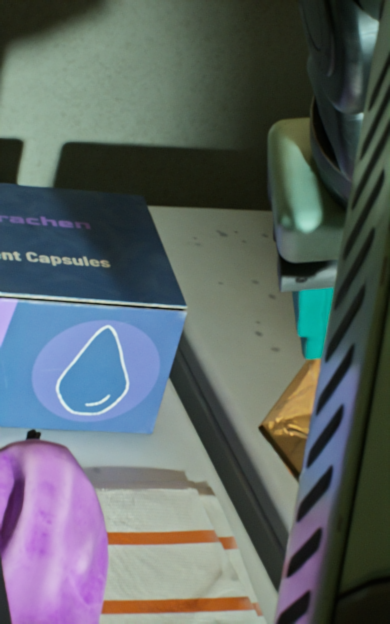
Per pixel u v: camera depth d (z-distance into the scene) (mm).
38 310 950
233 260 1197
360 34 549
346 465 190
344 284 230
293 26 1339
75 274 973
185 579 916
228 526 963
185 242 1201
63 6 1271
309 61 636
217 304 1147
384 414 188
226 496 988
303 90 1375
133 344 977
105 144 1348
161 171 1378
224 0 1308
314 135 644
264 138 1390
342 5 547
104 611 884
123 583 904
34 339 960
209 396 1082
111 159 1358
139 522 944
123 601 893
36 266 970
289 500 997
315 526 207
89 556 754
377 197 212
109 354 977
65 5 1271
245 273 1187
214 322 1128
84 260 987
